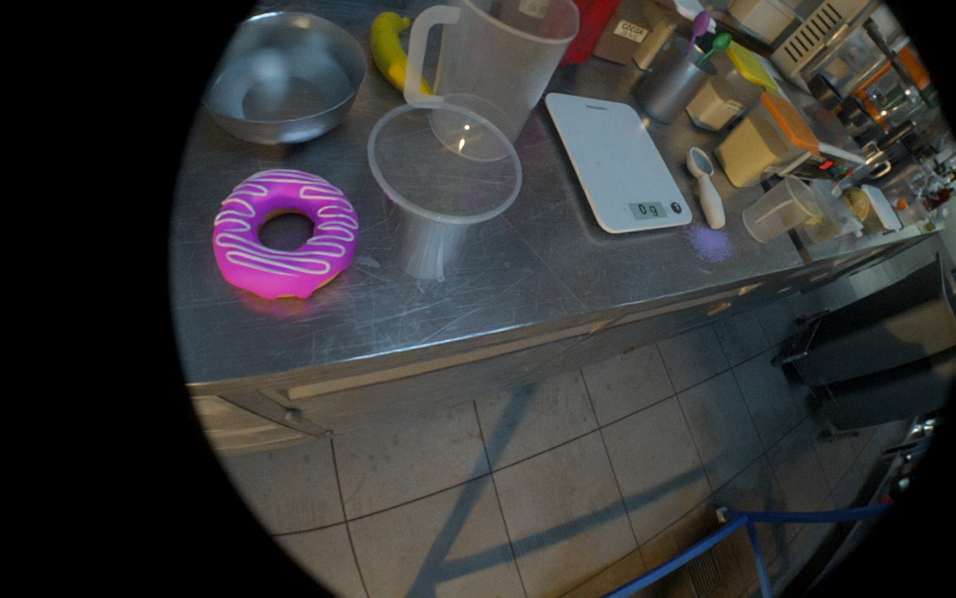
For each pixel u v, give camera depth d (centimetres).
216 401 23.1
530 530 95.8
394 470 87.9
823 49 68.0
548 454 108.5
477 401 106.3
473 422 102.9
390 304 27.3
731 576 114.7
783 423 163.2
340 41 30.2
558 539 97.8
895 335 129.7
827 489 157.3
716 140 68.8
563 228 39.3
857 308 162.5
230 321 21.3
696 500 123.6
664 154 56.7
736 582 114.2
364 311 26.1
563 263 37.1
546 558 93.9
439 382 45.8
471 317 29.9
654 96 58.2
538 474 104.3
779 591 119.1
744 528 126.8
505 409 109.0
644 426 128.4
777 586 120.0
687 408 141.1
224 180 24.8
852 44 65.4
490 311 30.9
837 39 62.9
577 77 55.4
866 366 142.7
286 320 23.2
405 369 35.3
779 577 122.4
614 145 48.1
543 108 47.6
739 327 179.6
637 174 47.5
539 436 109.9
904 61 80.4
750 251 55.6
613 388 129.9
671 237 47.6
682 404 140.8
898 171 122.0
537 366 65.7
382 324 26.3
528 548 93.2
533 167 41.5
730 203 59.6
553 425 113.5
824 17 65.6
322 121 26.2
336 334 24.5
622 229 41.1
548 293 34.5
